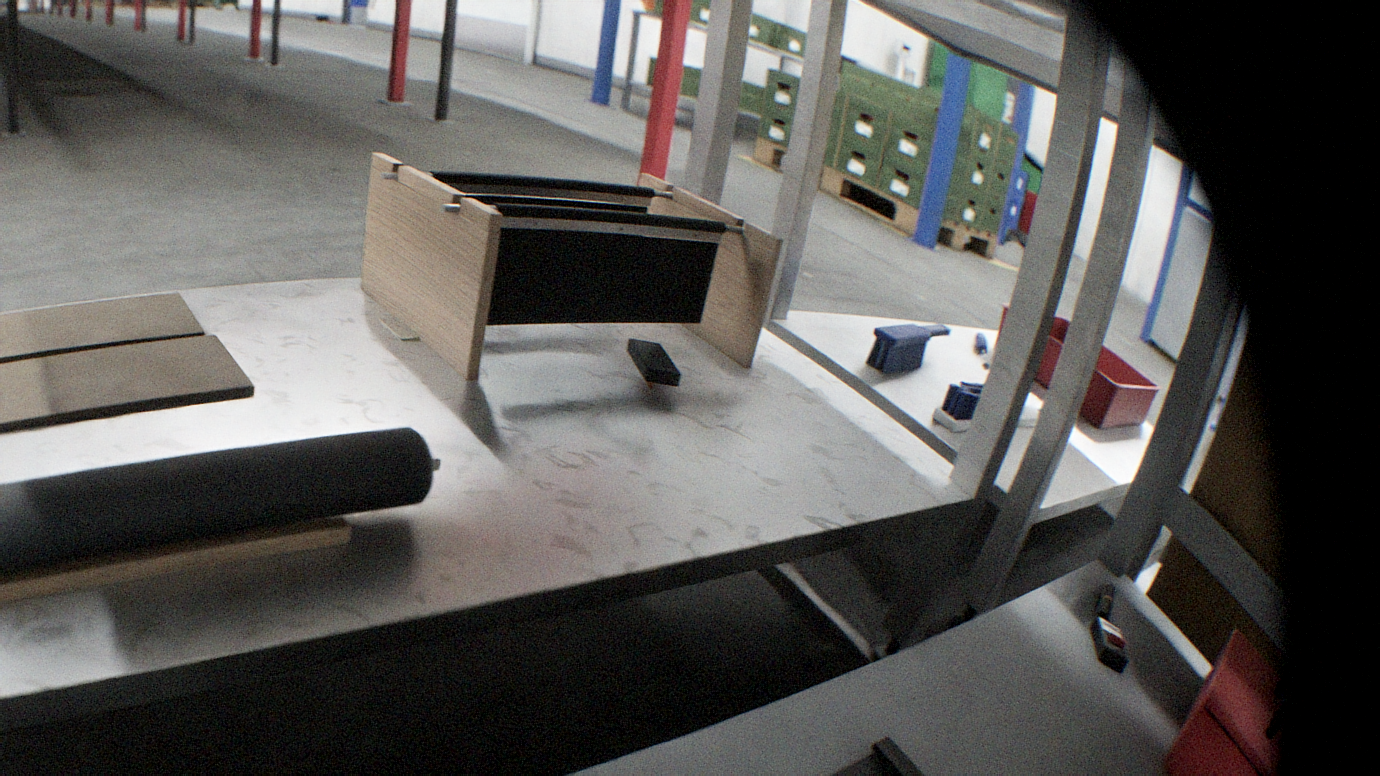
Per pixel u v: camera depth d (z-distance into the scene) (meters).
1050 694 0.539
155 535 0.508
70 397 0.678
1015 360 0.611
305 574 0.533
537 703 0.803
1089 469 0.927
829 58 0.880
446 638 0.531
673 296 0.836
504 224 0.726
